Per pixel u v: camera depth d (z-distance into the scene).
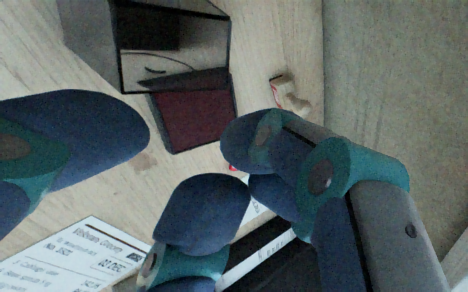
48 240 0.375
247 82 0.433
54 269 0.402
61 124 0.059
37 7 0.263
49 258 0.389
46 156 0.055
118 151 0.067
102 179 0.376
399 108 0.469
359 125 0.561
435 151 0.467
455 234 0.546
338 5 0.440
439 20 0.352
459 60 0.361
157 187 0.433
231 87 0.405
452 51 0.361
